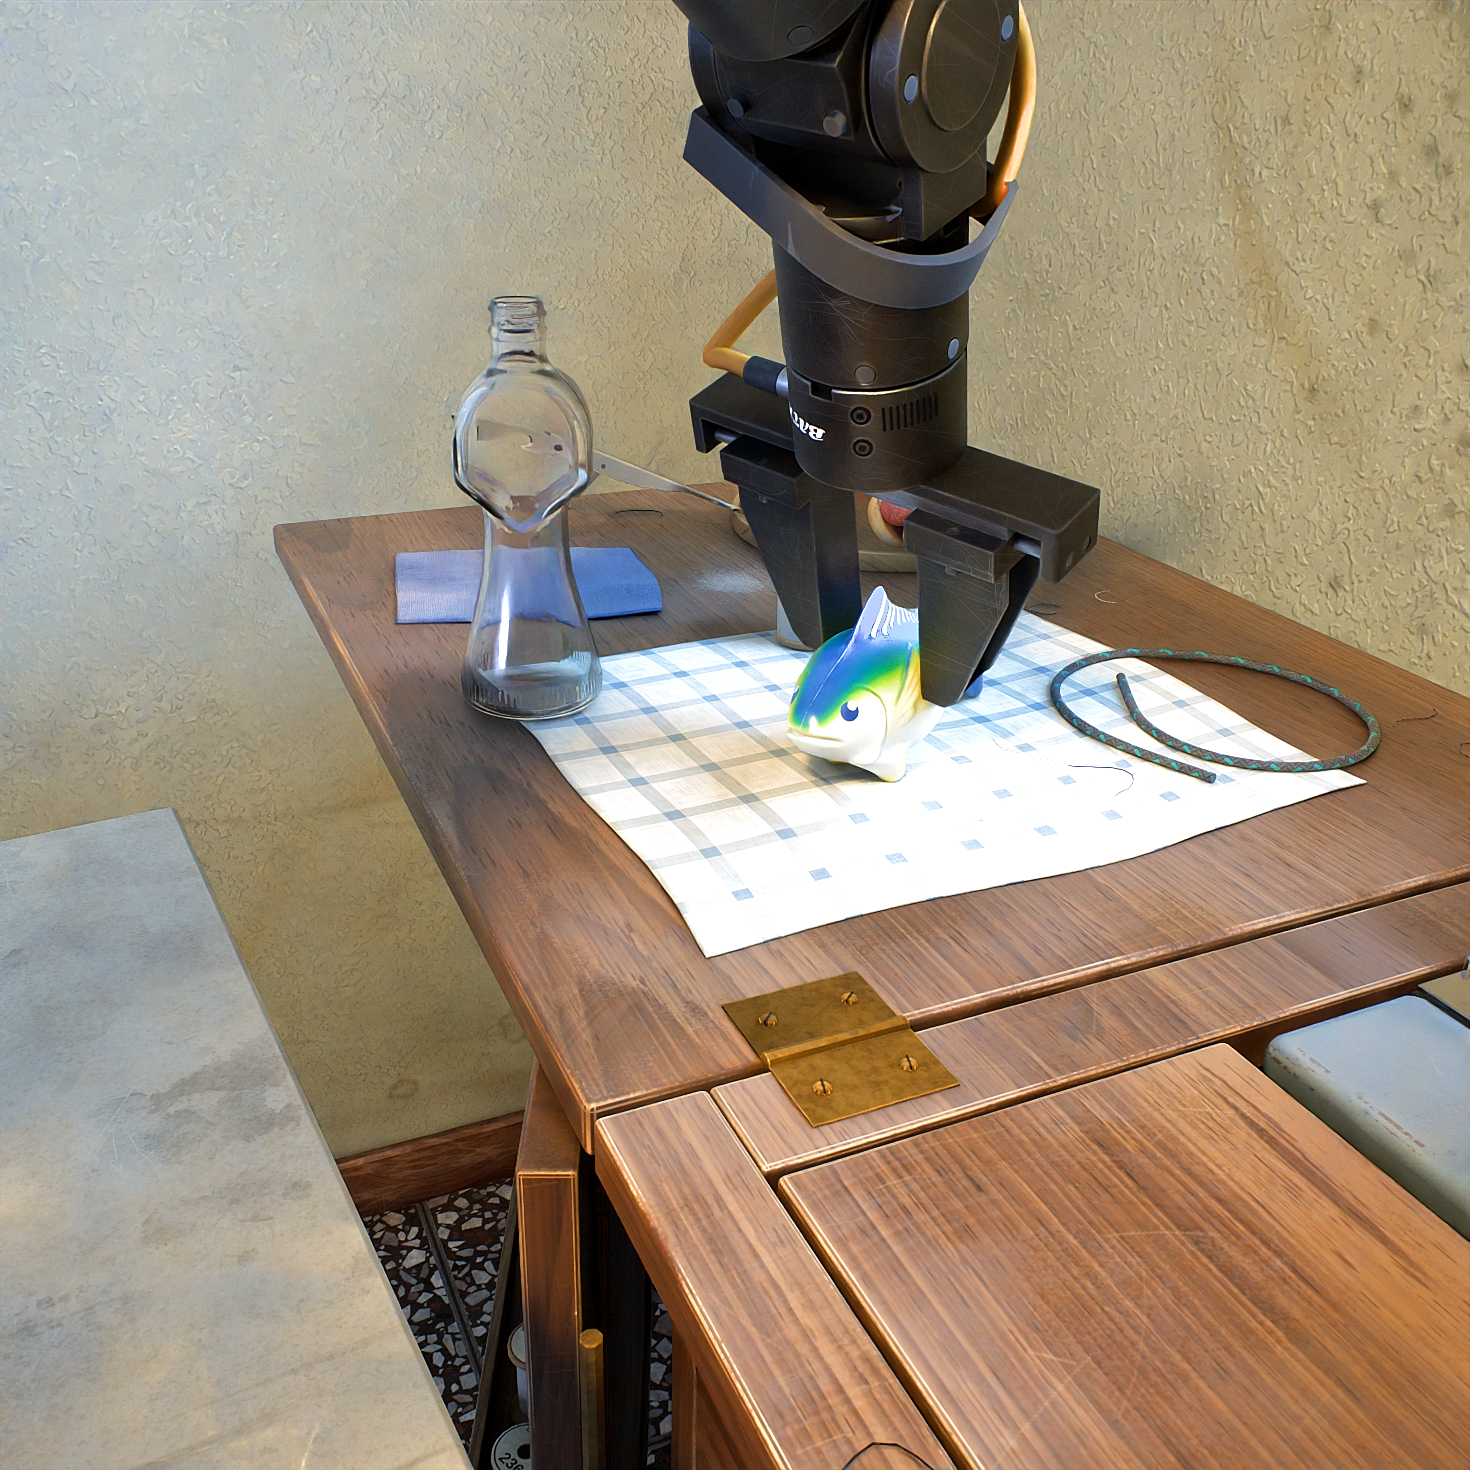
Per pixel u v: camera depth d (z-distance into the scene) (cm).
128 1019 33.1
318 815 119.1
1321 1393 29.1
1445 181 66.5
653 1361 121.7
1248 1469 27.4
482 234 106.2
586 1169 40.9
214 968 35.1
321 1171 28.7
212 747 113.0
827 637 54.0
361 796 120.0
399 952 127.5
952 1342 30.0
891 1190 34.1
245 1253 26.7
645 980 41.8
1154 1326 30.5
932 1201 33.8
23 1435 23.1
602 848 48.9
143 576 105.8
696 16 33.9
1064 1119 36.6
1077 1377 29.3
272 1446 23.0
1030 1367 29.5
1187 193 81.7
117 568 104.8
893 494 46.5
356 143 100.2
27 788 108.3
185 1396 23.8
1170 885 47.5
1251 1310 31.0
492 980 132.9
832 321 41.3
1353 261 71.9
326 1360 24.6
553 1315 40.0
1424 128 67.1
